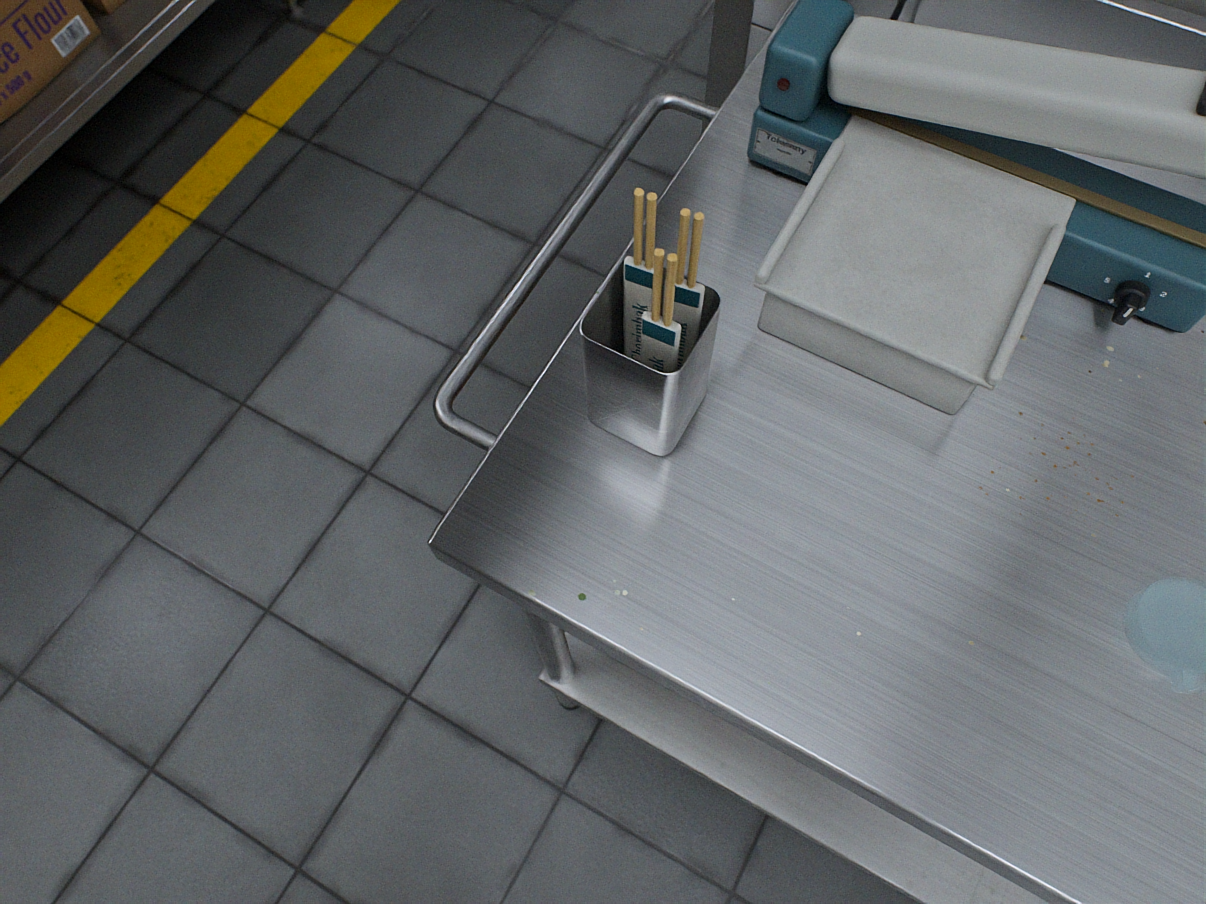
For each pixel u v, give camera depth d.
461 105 2.014
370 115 2.006
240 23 2.139
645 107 0.841
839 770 0.575
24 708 1.464
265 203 1.904
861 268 0.662
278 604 1.530
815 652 0.607
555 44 2.091
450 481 1.622
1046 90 0.609
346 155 1.957
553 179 1.918
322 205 1.899
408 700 1.458
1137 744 0.579
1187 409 0.681
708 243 0.755
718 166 0.790
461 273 1.818
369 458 1.645
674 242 0.756
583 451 0.674
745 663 0.605
